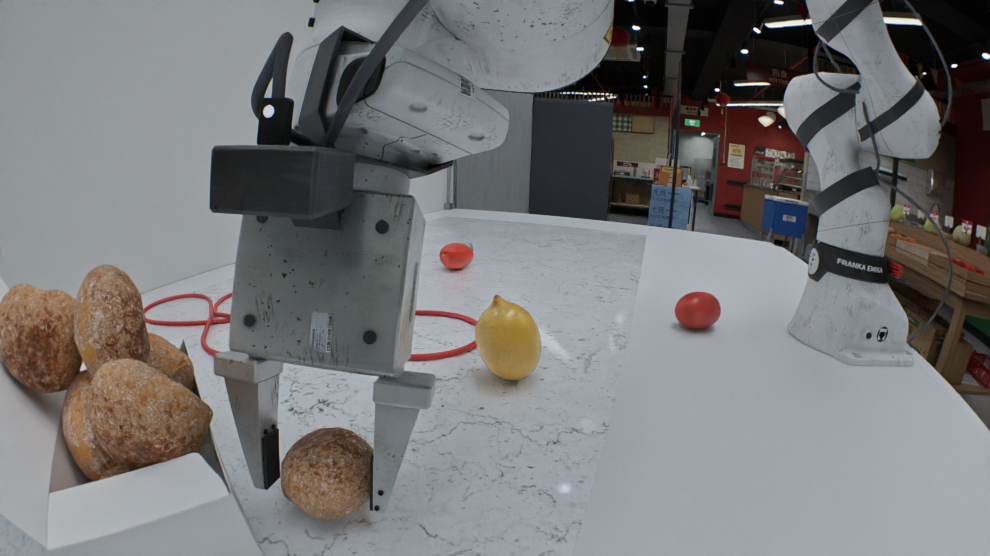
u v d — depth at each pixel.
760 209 6.628
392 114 0.147
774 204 3.767
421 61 0.132
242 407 0.182
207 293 0.581
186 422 0.147
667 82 6.859
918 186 3.242
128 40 0.405
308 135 0.160
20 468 0.068
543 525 0.218
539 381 0.385
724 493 0.236
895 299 0.396
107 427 0.114
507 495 0.243
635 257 0.919
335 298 0.174
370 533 0.203
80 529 0.077
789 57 4.963
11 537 0.070
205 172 0.669
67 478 0.110
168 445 0.135
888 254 1.760
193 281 0.647
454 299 0.602
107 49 0.370
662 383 0.385
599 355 0.440
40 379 0.110
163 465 0.132
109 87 0.406
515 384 0.378
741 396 0.355
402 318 0.183
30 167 0.290
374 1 0.167
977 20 0.831
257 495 0.215
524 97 2.162
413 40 0.177
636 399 0.358
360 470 0.198
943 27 1.713
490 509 0.230
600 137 2.253
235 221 0.768
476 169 2.102
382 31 0.167
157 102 0.519
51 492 0.084
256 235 0.171
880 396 0.325
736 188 9.065
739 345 0.469
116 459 0.120
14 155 0.248
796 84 0.431
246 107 0.727
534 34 0.160
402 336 0.189
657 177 3.505
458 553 0.196
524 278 0.719
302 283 0.173
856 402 0.322
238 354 0.187
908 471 0.207
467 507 0.231
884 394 0.327
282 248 0.172
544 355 0.438
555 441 0.298
